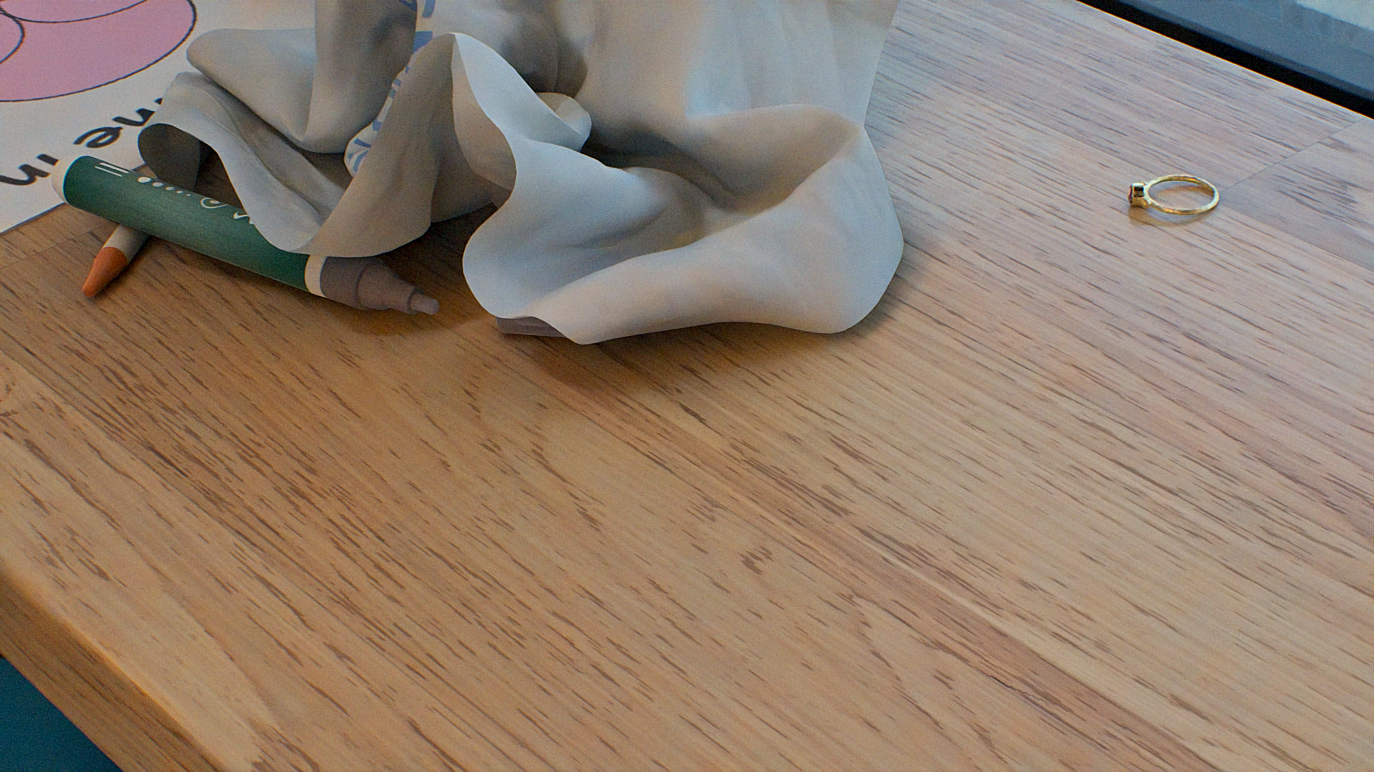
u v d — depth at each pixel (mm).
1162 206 830
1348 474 721
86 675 733
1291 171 844
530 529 740
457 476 763
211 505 765
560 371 799
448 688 691
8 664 1487
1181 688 661
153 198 862
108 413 807
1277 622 677
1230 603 685
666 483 750
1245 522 710
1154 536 709
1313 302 786
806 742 660
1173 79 898
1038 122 885
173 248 880
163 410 805
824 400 773
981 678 672
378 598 723
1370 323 775
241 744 682
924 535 719
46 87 976
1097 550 707
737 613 702
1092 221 834
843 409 769
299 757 676
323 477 770
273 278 844
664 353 801
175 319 845
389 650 705
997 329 793
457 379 802
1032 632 684
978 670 674
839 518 729
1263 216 826
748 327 807
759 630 696
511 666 695
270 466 777
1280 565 694
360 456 776
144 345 835
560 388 792
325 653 707
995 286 811
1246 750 642
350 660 704
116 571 745
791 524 729
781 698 674
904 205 853
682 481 750
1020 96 900
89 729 749
